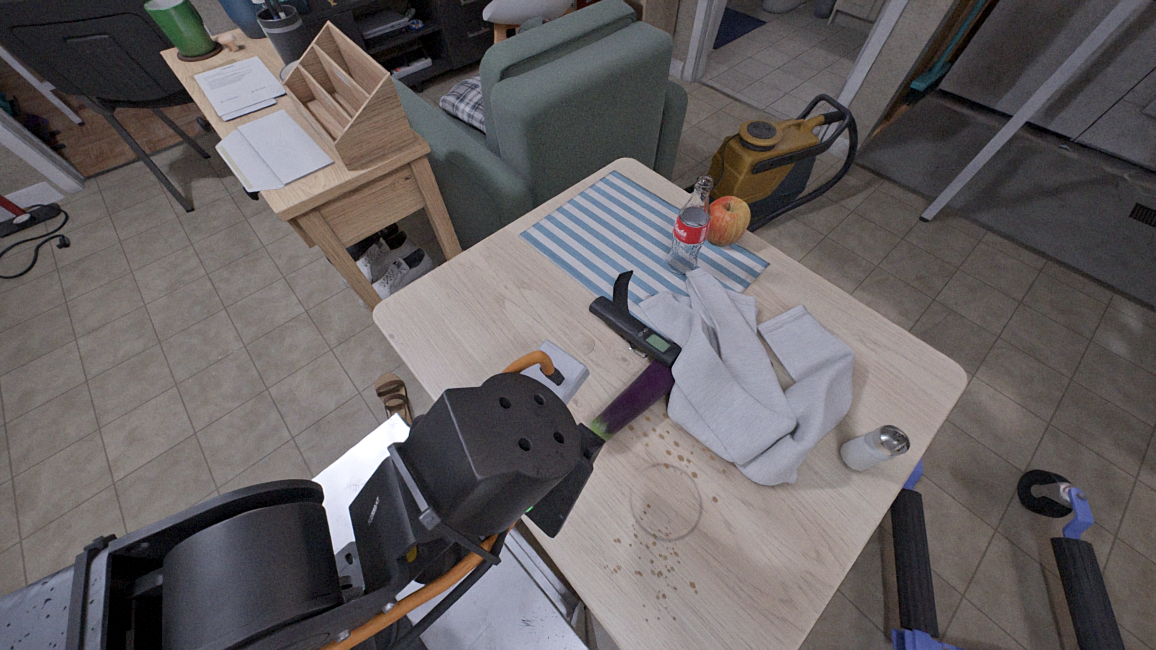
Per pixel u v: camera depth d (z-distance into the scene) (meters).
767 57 2.567
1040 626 1.008
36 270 1.662
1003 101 2.132
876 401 0.552
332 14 1.844
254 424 1.304
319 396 1.354
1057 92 1.978
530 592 0.463
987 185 1.895
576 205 0.763
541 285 0.664
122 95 1.410
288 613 0.148
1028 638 0.995
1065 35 1.864
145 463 1.240
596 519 0.476
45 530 1.143
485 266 0.687
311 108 0.830
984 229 1.742
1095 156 2.004
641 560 0.453
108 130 2.195
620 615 0.426
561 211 0.755
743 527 0.470
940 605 1.032
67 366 1.422
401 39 2.120
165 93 1.438
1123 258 1.648
